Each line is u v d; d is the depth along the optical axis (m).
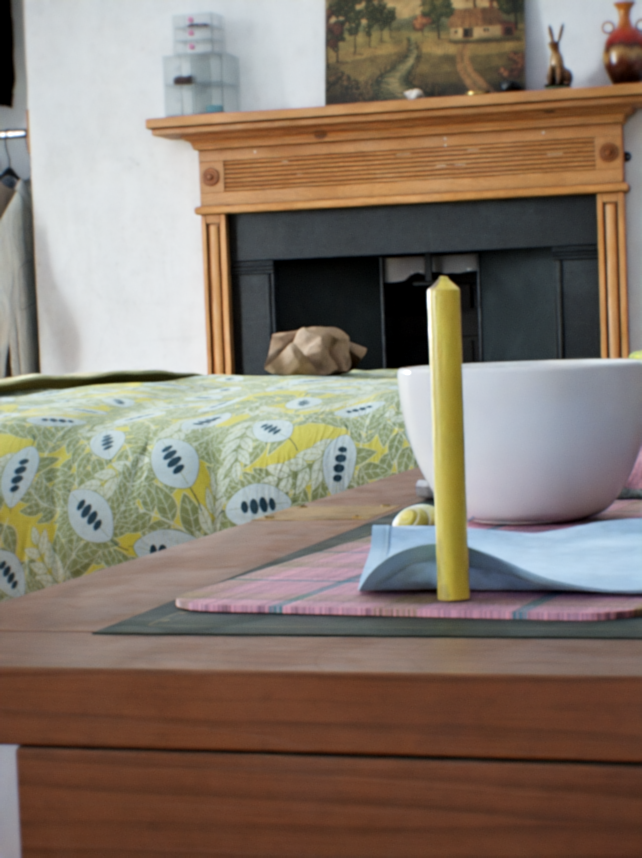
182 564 0.676
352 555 0.659
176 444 2.424
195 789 0.463
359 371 3.329
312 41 4.970
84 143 5.170
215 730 0.461
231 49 5.034
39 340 5.245
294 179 4.962
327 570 0.620
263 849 0.459
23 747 0.476
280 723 0.456
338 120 4.813
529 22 4.806
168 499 2.370
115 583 0.630
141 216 5.137
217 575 0.641
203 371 5.115
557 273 4.803
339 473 2.317
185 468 2.386
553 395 0.707
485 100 4.689
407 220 4.906
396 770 0.448
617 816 0.433
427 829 0.447
